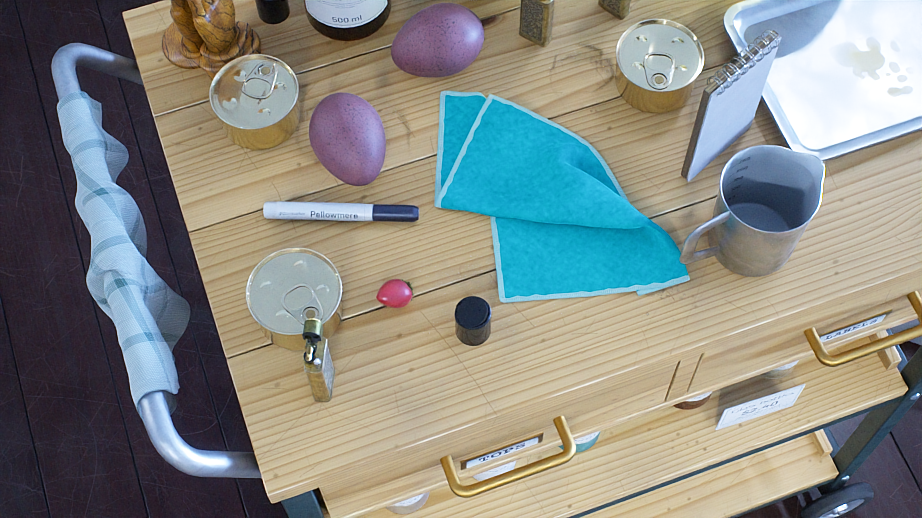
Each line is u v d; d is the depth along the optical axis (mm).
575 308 1012
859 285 1021
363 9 1086
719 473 1677
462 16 1064
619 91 1091
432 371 990
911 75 1102
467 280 1023
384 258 1031
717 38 1123
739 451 1376
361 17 1093
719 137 1037
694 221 1046
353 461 959
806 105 1089
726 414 1331
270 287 980
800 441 1696
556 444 1109
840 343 1149
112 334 1924
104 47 2147
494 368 991
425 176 1064
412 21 1069
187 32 1072
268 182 1061
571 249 1032
